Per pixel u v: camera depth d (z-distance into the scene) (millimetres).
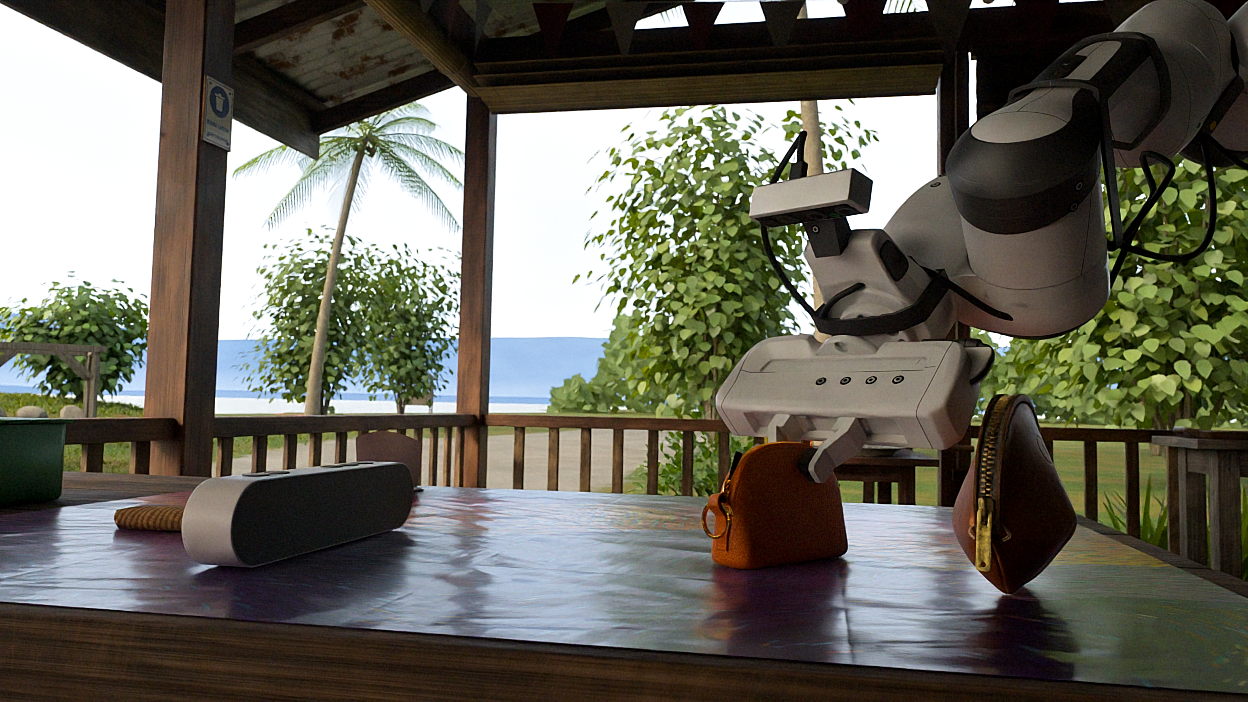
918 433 605
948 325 706
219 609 450
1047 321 683
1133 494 3117
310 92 4085
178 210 1932
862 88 3283
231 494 544
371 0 2761
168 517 697
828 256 675
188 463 1906
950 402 592
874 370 657
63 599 465
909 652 396
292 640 411
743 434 731
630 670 380
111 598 470
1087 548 717
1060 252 645
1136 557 676
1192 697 344
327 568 566
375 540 683
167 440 1898
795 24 3433
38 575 525
